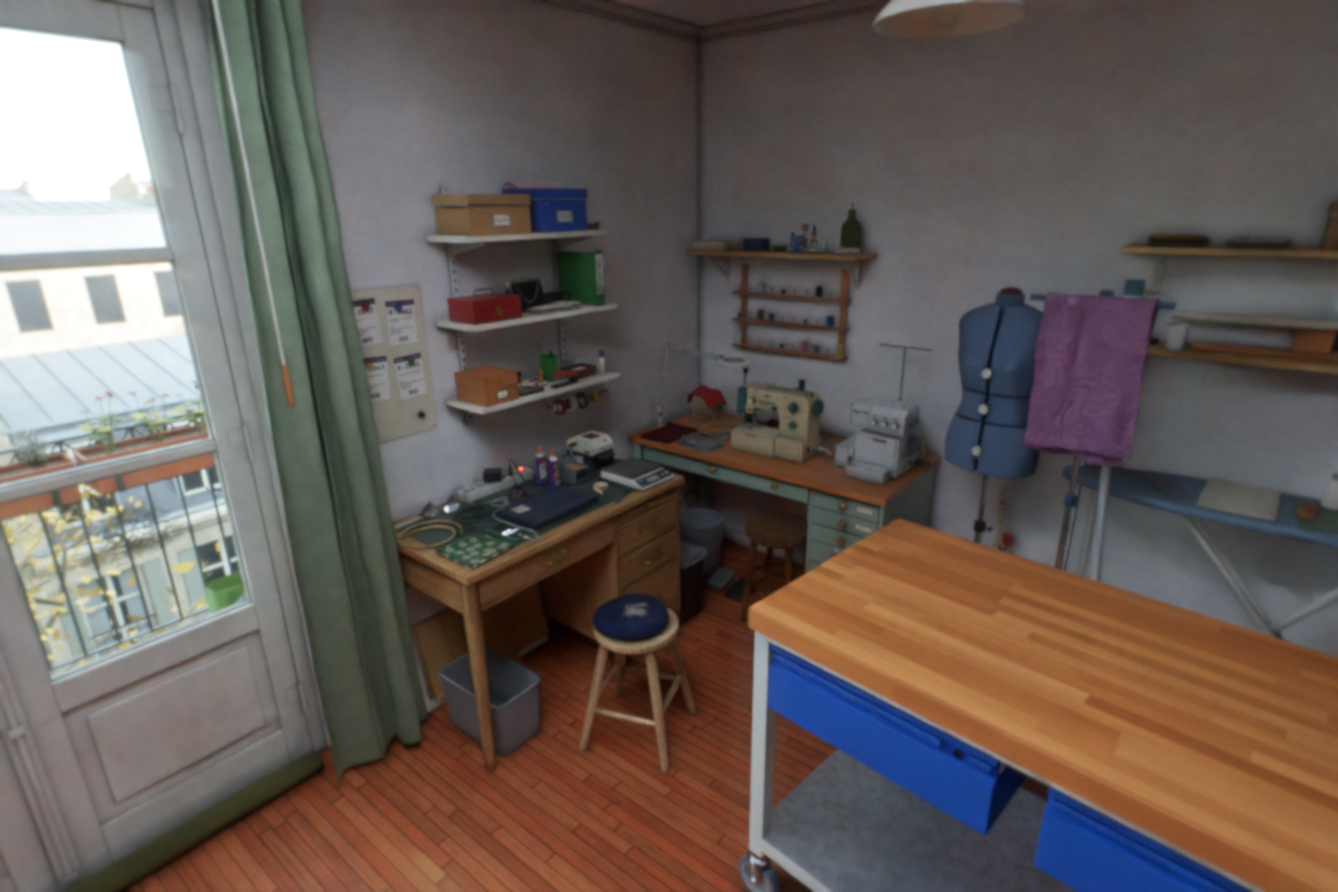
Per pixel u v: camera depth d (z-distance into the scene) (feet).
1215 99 7.397
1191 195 7.718
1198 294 7.899
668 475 9.450
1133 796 3.686
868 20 9.341
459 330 8.551
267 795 7.411
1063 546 7.894
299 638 7.761
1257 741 4.045
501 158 8.602
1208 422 8.141
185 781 7.142
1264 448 7.880
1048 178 8.518
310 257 6.325
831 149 10.094
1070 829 4.061
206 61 6.085
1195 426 8.228
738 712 8.726
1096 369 6.934
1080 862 4.064
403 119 7.568
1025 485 9.596
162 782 6.997
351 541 7.349
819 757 8.000
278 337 6.258
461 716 8.354
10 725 5.882
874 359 10.494
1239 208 7.497
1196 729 4.142
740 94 10.760
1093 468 8.454
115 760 6.617
